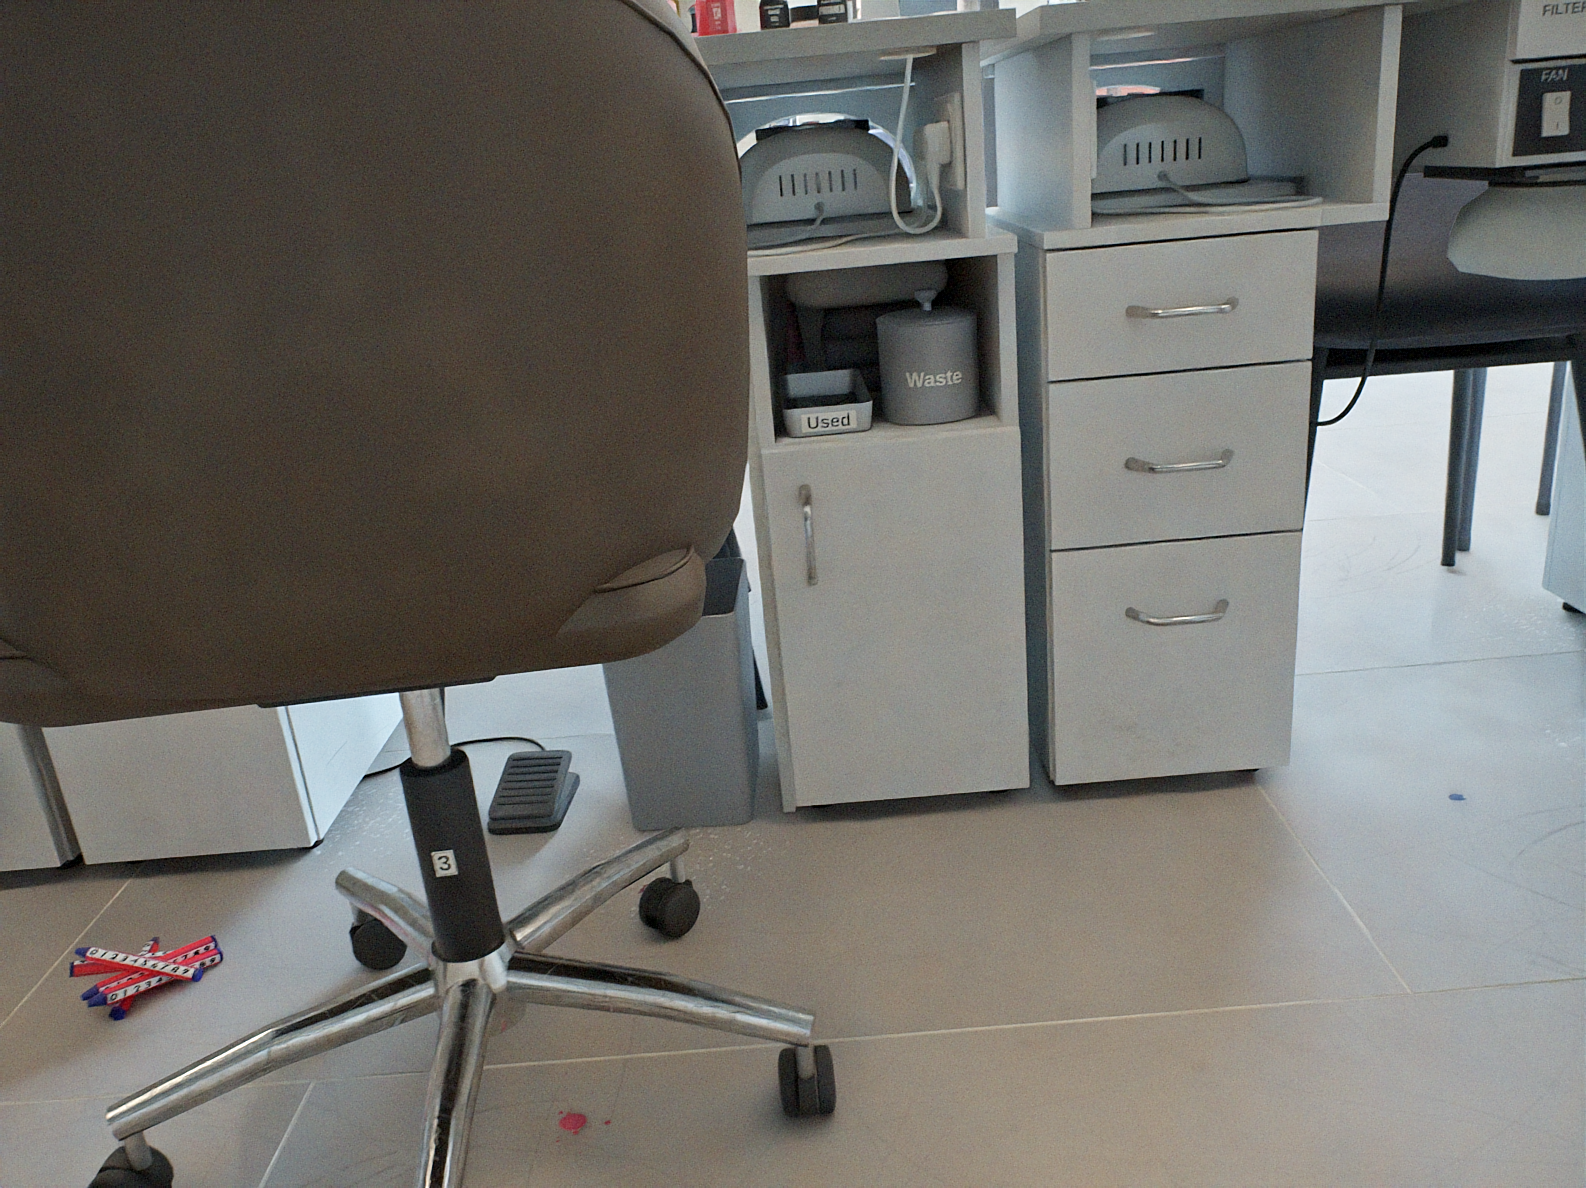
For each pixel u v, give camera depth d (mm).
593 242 611
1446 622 1716
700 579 725
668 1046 1037
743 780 1347
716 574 1456
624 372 648
